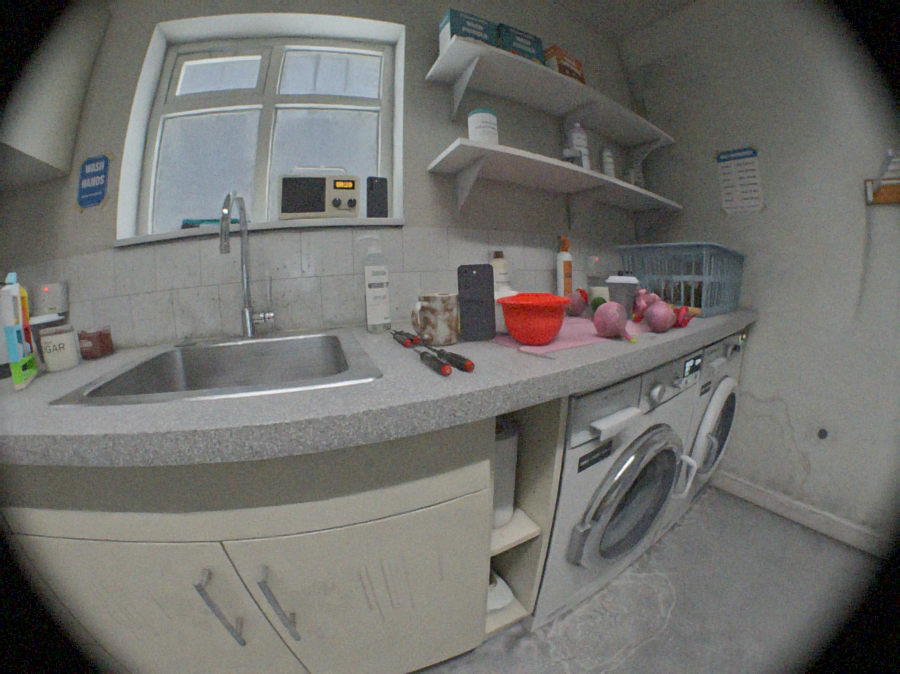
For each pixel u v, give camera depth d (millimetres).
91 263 503
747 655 312
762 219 871
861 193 452
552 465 524
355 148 961
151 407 257
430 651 447
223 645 261
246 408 289
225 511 274
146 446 202
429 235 944
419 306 558
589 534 554
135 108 499
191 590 246
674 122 1149
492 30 792
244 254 664
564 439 525
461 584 444
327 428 286
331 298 844
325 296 836
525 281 1116
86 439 167
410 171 899
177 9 450
